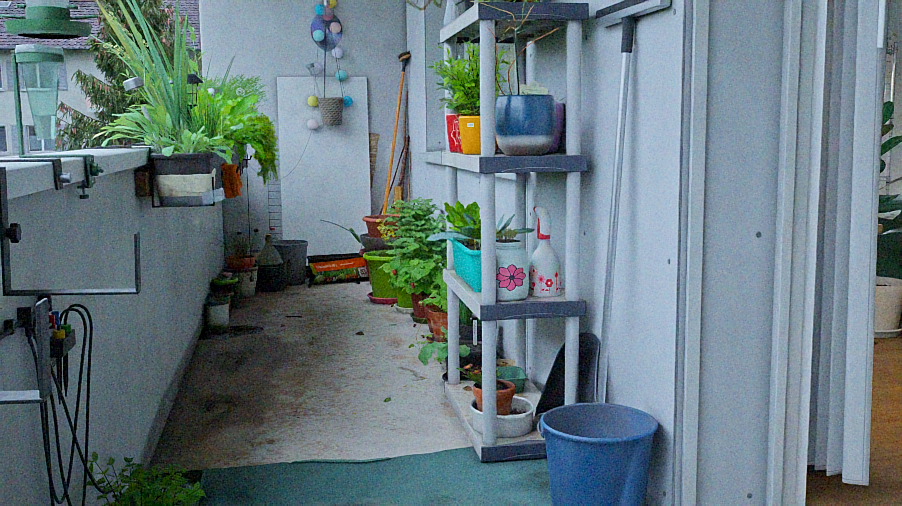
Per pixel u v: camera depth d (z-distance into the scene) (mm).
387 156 6568
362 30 6417
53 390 1661
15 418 1426
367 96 6484
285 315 4913
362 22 6409
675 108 2118
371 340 4310
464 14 2733
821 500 2421
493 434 2709
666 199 2187
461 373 3498
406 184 6622
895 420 3065
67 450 1748
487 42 2549
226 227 6420
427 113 5751
